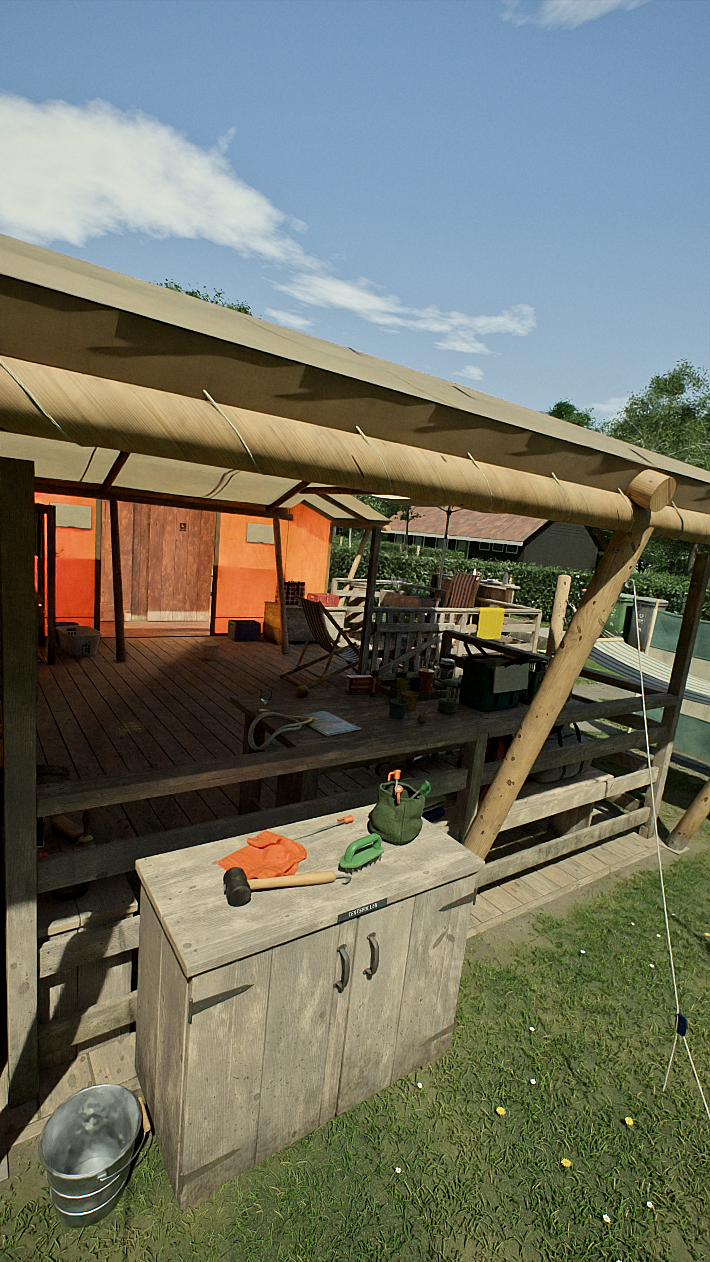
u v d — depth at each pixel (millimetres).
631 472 1380
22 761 1455
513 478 1163
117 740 4296
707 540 1709
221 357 780
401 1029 1725
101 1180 1320
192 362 767
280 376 836
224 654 7381
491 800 1928
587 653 1669
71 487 6425
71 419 705
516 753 1839
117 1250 1339
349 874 1625
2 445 5455
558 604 5017
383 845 1795
